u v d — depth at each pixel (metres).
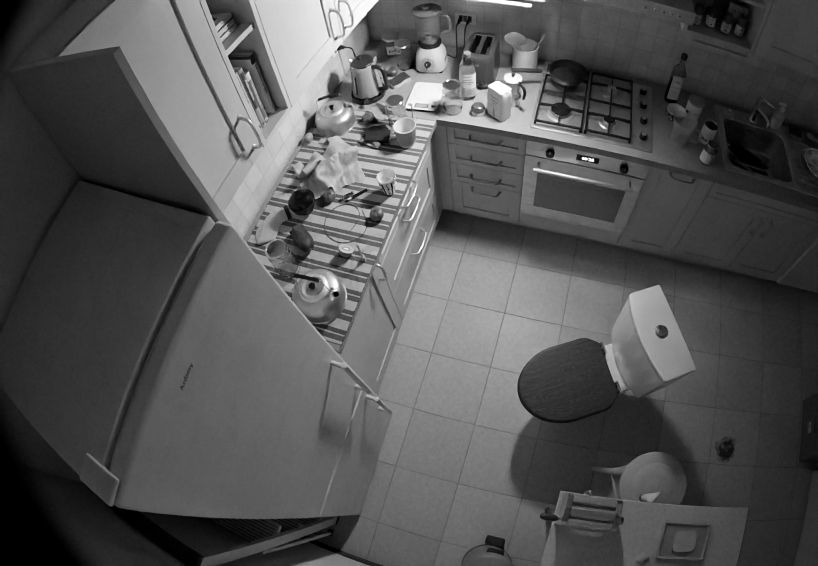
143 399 0.601
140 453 0.564
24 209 0.723
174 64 0.861
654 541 1.278
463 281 2.705
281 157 1.969
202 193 0.767
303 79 1.441
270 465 1.046
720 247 2.419
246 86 1.206
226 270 0.791
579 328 2.528
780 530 1.759
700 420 2.193
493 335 2.522
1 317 0.660
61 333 0.652
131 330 0.665
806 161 1.946
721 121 2.139
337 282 1.608
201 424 0.747
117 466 0.529
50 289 0.707
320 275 1.597
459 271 2.740
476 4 2.186
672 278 2.673
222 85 1.052
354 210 1.868
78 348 0.638
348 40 2.281
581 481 2.070
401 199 1.908
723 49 1.610
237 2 1.046
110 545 0.653
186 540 1.032
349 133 2.112
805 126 2.118
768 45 1.539
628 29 2.065
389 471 2.123
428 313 2.601
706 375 2.330
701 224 2.297
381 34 2.493
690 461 2.073
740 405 2.212
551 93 2.224
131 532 0.820
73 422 0.556
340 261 1.741
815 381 2.227
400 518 1.986
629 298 1.788
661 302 1.765
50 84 0.561
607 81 2.282
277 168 1.958
